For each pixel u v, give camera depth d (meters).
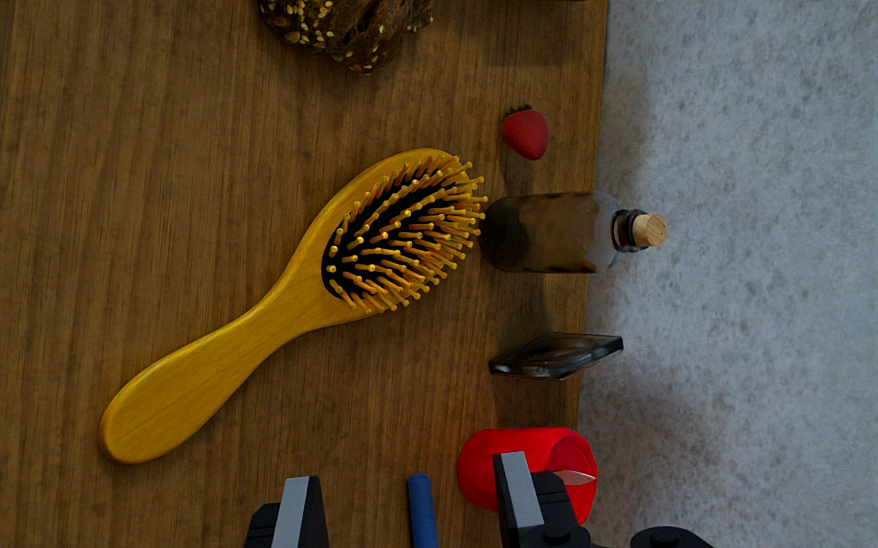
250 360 0.464
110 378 0.435
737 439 0.539
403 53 0.530
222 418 0.468
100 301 0.432
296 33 0.470
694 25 0.583
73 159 0.425
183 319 0.455
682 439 0.564
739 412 0.540
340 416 0.507
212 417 0.465
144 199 0.444
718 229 0.559
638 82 0.609
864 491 0.487
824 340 0.509
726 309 0.551
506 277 0.576
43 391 0.418
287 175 0.488
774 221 0.535
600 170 0.624
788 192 0.531
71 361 0.425
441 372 0.547
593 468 0.538
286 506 0.222
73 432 0.426
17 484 0.412
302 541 0.207
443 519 0.549
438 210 0.513
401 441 0.531
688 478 0.559
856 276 0.500
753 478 0.530
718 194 0.561
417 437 0.537
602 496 0.600
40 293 0.417
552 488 0.227
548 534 0.195
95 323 0.431
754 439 0.532
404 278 0.515
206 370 0.451
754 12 0.556
